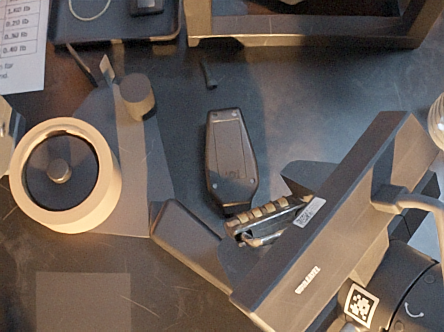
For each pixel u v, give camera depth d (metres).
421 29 0.543
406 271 0.280
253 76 0.576
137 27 0.588
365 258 0.268
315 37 0.566
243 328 0.509
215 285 0.493
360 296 0.288
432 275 0.273
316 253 0.249
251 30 0.562
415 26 0.537
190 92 0.571
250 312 0.240
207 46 0.582
